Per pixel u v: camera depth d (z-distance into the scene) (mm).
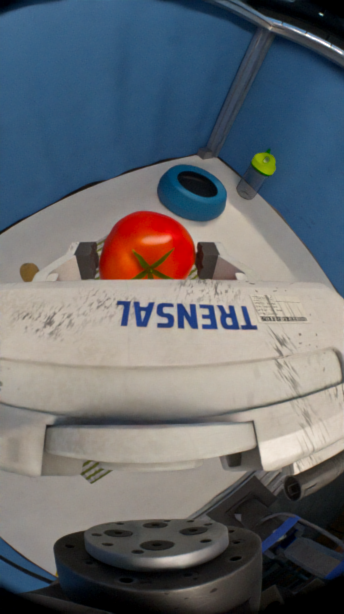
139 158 553
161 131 495
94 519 259
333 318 72
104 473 310
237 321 69
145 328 66
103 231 487
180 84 350
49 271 95
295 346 62
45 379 53
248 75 326
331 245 531
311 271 582
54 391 51
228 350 61
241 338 64
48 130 302
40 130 287
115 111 348
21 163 323
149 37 179
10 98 175
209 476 341
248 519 223
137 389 54
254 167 502
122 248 109
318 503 940
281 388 54
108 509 278
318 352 63
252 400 52
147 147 524
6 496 227
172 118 465
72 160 423
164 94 365
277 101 365
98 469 311
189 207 500
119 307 71
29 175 365
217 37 202
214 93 418
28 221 461
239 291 80
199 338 64
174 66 285
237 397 53
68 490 280
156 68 273
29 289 75
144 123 432
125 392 53
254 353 61
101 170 507
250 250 551
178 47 227
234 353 61
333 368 58
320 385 54
